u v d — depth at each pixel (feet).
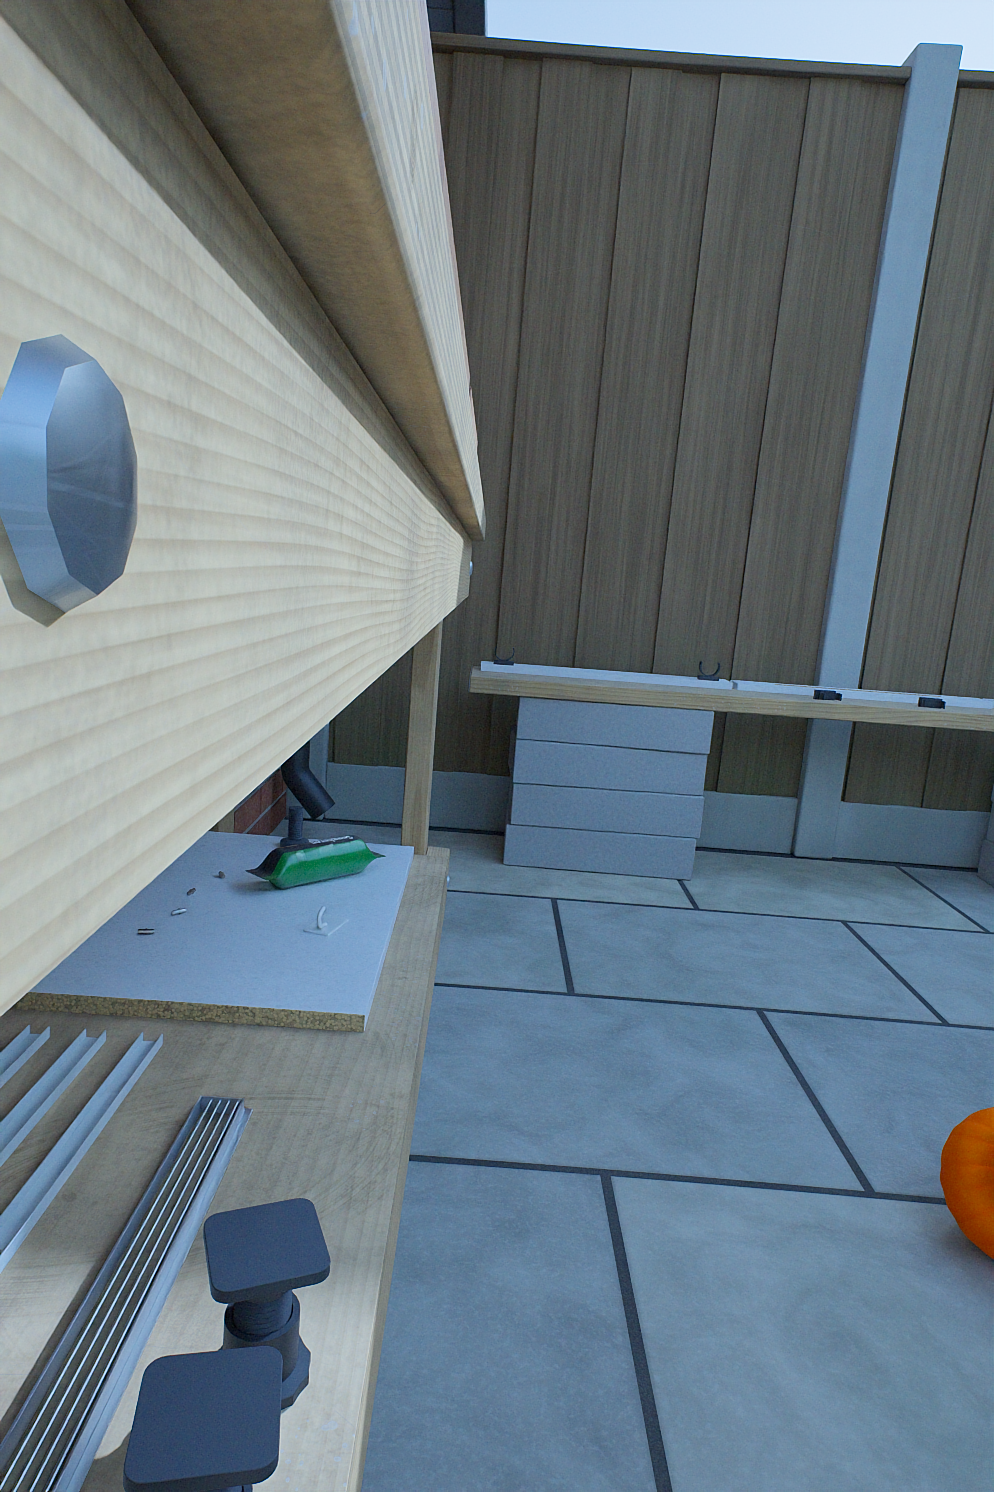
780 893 7.059
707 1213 3.397
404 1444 2.435
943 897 7.293
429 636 4.624
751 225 7.246
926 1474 2.485
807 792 7.961
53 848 0.268
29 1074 2.601
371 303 0.601
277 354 0.481
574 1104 4.017
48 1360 1.719
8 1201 2.109
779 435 7.520
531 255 7.293
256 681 0.487
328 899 3.921
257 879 4.097
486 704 7.969
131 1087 2.565
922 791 8.079
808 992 5.339
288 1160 2.311
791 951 5.930
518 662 7.865
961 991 5.537
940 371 7.428
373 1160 2.335
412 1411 2.527
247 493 0.443
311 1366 1.741
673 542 7.677
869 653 7.831
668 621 7.794
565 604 7.810
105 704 0.296
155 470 0.324
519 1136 3.760
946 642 7.847
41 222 0.237
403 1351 2.709
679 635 7.815
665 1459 2.457
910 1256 3.275
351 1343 1.796
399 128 0.439
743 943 5.998
